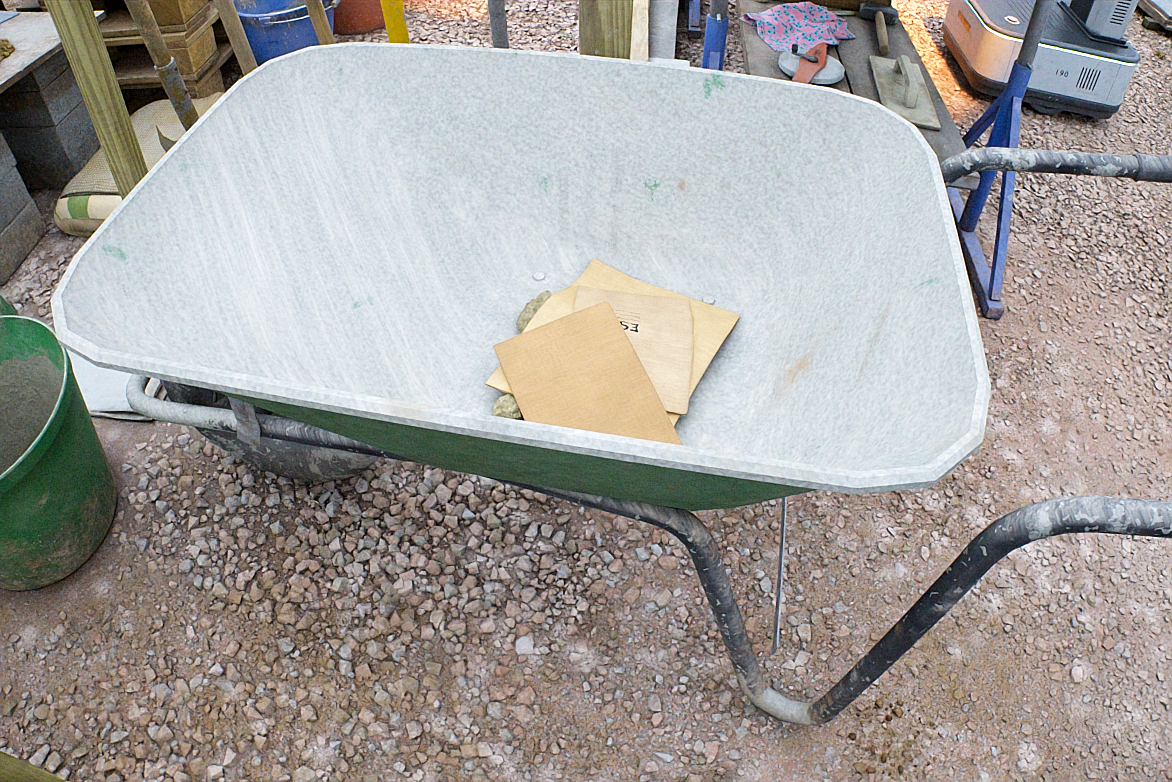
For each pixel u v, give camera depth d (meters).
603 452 0.598
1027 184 1.965
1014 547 0.641
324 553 1.190
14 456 1.238
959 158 0.982
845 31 1.882
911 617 0.768
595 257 1.110
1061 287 1.682
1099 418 1.422
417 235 1.049
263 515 1.238
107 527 1.175
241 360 0.802
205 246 0.838
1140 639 1.106
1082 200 1.943
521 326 1.017
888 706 1.052
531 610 1.153
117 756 0.944
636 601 1.166
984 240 1.777
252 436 1.059
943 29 2.453
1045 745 0.999
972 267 1.670
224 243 0.856
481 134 1.070
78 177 1.675
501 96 1.045
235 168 0.912
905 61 1.647
